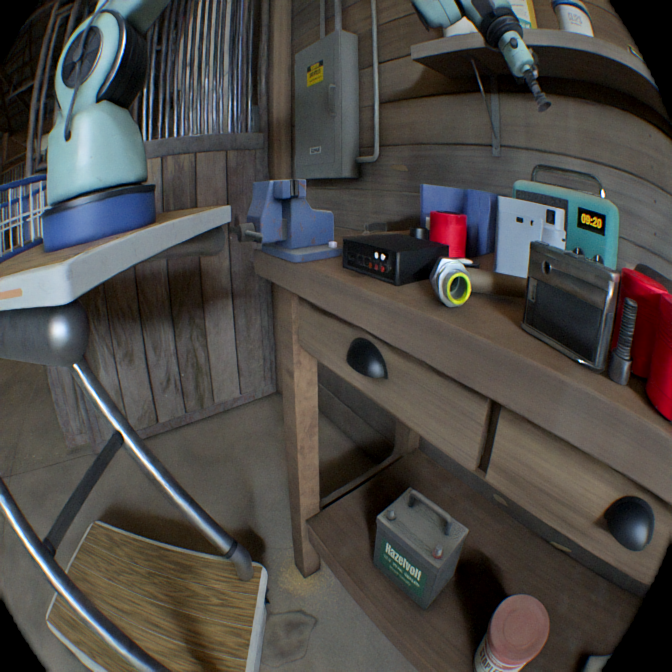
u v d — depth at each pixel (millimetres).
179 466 1484
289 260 636
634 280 217
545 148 678
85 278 219
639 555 173
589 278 241
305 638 833
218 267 1706
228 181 1627
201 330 1725
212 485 1400
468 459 423
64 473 1281
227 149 1575
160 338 1593
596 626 412
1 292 193
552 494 309
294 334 785
